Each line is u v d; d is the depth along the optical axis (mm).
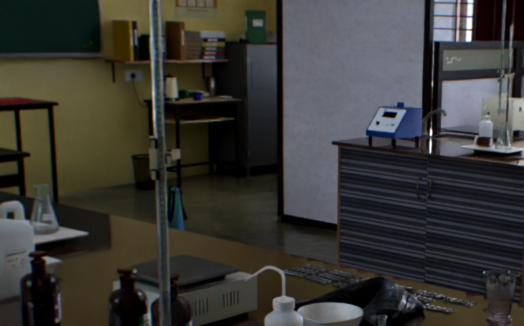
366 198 5733
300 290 2689
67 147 8879
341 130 7509
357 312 2325
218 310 2365
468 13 9482
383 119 5759
